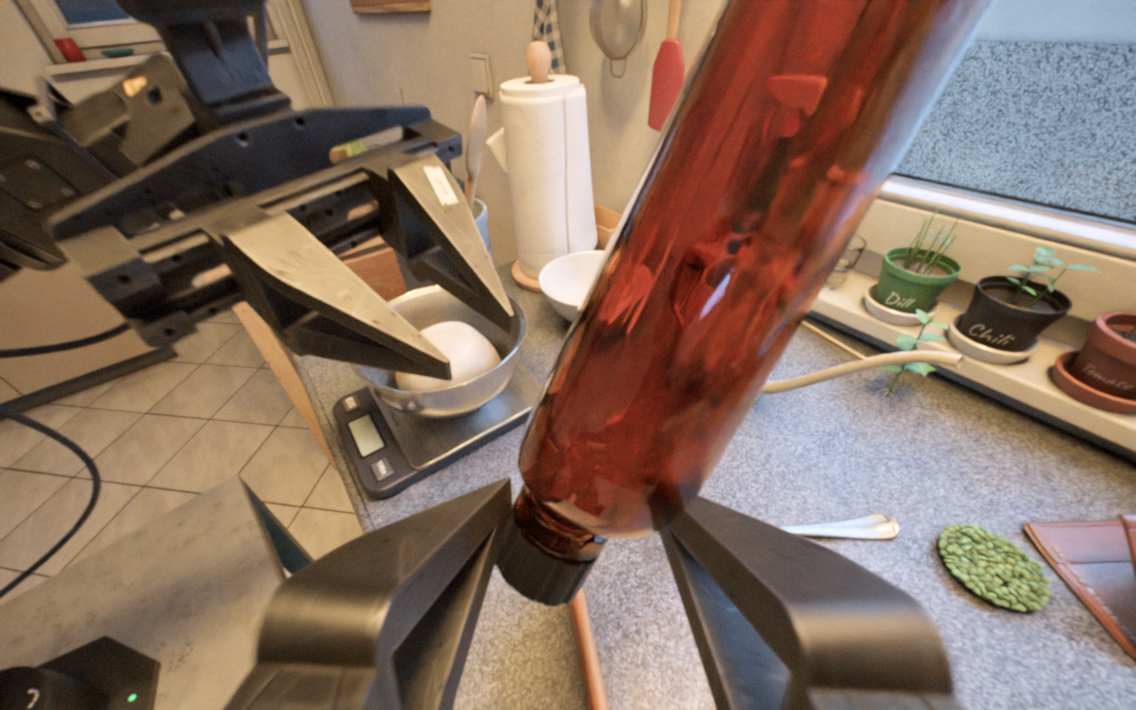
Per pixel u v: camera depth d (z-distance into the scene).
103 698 0.450
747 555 0.079
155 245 0.140
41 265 0.218
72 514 1.435
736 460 0.424
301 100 2.110
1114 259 0.389
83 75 1.683
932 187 0.484
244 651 0.491
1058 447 0.411
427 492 0.419
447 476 0.432
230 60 0.160
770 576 0.071
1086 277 0.406
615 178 0.786
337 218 0.205
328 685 0.062
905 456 0.415
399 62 1.338
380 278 0.877
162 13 0.138
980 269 0.466
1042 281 0.431
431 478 0.431
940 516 0.368
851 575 0.070
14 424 1.784
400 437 0.446
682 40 0.576
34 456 1.642
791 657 0.062
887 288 0.486
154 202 0.149
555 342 0.583
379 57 1.452
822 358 0.525
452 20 1.003
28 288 1.616
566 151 0.564
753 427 0.453
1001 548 0.337
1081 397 0.391
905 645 0.058
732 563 0.080
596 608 0.332
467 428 0.449
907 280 0.463
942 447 0.419
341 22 1.610
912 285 0.463
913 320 0.482
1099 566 0.327
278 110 0.168
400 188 0.168
